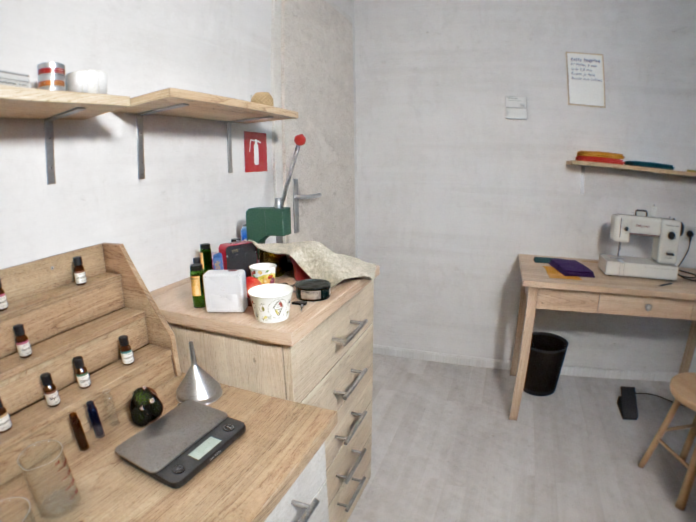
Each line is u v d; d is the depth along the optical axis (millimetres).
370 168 2483
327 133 1994
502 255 2310
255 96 1270
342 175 2222
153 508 480
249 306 927
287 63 1566
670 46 1662
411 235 2487
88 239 854
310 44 1730
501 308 2380
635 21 1696
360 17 2268
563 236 2151
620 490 1296
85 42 750
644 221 1655
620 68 1795
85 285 774
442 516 1329
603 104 1882
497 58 2051
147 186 1019
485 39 2045
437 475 1561
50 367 629
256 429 693
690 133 1725
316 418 731
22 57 625
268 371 841
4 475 480
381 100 2357
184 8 1023
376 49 2287
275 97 1546
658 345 2038
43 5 644
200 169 1215
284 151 1633
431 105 2258
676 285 1550
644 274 1669
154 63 967
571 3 1800
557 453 1602
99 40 784
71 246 809
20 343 583
